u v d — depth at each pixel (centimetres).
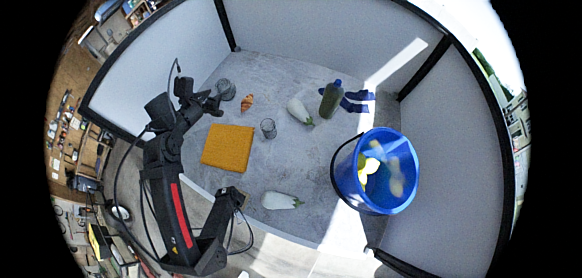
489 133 10.5
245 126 67.3
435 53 34.4
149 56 38.1
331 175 51.4
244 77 82.0
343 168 47.1
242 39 84.2
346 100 73.4
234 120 70.6
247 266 108.4
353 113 70.7
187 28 49.8
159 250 103.4
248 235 122.3
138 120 44.9
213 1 52.6
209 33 66.0
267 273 105.6
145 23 25.2
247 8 59.3
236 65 87.1
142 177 15.8
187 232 17.7
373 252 41.9
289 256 113.5
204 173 60.6
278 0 51.2
